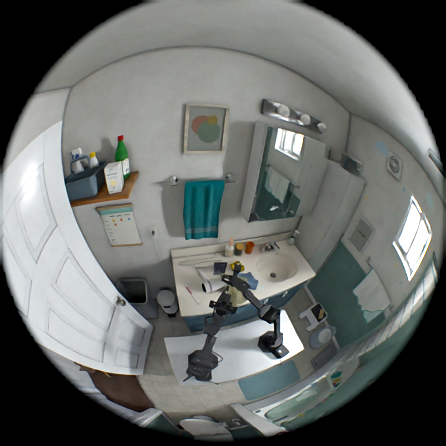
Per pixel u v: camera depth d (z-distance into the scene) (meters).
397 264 0.490
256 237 1.464
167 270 1.390
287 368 0.918
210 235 1.153
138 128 0.667
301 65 0.455
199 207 0.977
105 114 0.522
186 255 1.304
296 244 1.595
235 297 1.017
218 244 1.346
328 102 0.802
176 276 1.133
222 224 1.244
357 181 0.911
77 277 0.417
